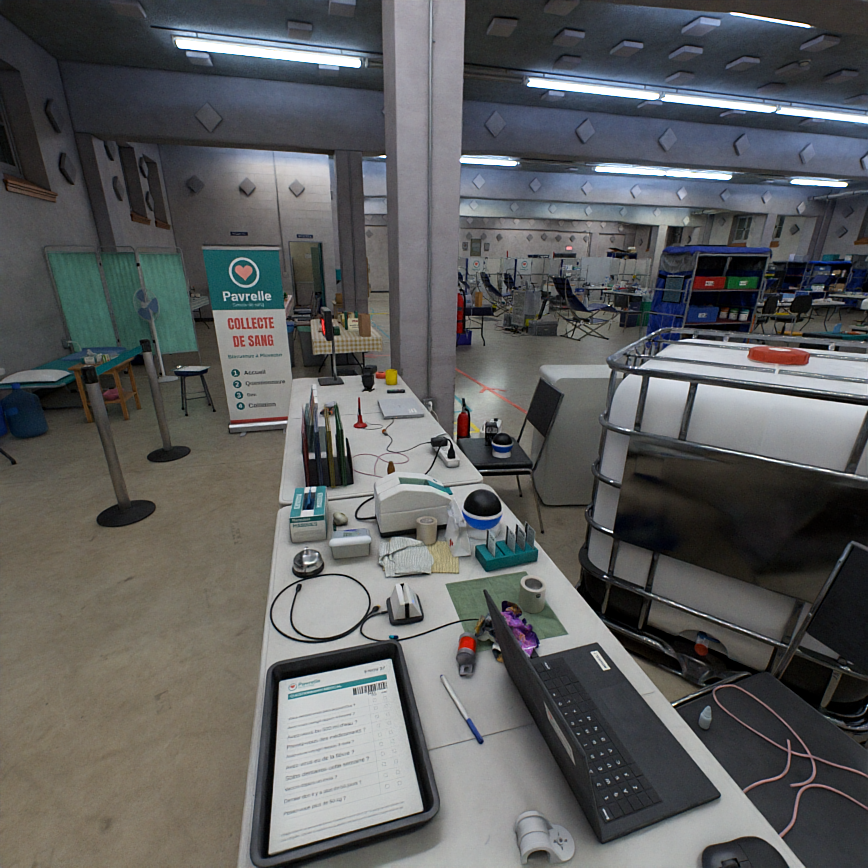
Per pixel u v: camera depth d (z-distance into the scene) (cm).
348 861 61.6
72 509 291.0
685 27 529.5
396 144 292.7
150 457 364.7
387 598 108.3
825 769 99.8
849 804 93.4
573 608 107.1
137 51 605.8
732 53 600.4
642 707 82.0
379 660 92.0
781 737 106.6
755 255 655.6
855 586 111.7
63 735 152.3
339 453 164.0
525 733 78.5
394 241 325.4
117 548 251.8
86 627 197.3
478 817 66.6
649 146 881.8
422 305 332.3
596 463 182.3
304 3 491.1
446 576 117.8
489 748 76.1
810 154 967.3
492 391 565.9
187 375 457.0
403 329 335.0
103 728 154.7
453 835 64.5
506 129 806.9
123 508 281.6
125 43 583.8
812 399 133.8
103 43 584.2
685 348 205.2
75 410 484.0
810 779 97.4
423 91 285.5
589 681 87.0
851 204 1621.6
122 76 654.1
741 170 975.2
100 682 171.6
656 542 163.4
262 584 224.4
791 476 133.7
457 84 288.9
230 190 1125.3
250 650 186.2
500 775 72.1
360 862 61.5
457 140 300.1
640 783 69.8
